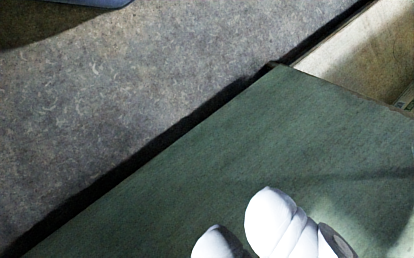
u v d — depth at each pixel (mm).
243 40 739
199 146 516
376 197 288
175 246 348
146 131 645
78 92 593
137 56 639
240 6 737
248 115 532
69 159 586
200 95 694
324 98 471
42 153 568
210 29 705
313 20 825
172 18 669
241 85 736
